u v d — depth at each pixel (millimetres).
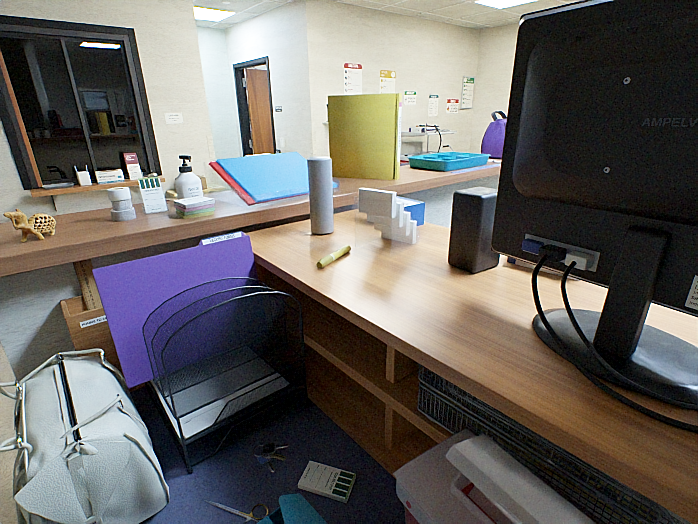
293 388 801
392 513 617
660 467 332
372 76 4675
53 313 857
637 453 346
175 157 3515
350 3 4191
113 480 546
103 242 811
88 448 523
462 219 715
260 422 790
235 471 695
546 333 515
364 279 716
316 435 769
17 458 525
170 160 3496
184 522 610
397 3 4228
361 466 700
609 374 436
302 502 589
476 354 490
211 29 5210
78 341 802
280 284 1041
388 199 789
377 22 4507
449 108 5729
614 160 420
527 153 506
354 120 1401
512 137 535
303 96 4310
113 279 689
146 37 3128
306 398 833
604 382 436
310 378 905
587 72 423
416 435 740
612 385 431
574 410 396
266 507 627
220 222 962
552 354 487
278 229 1036
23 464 533
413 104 5235
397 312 596
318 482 661
